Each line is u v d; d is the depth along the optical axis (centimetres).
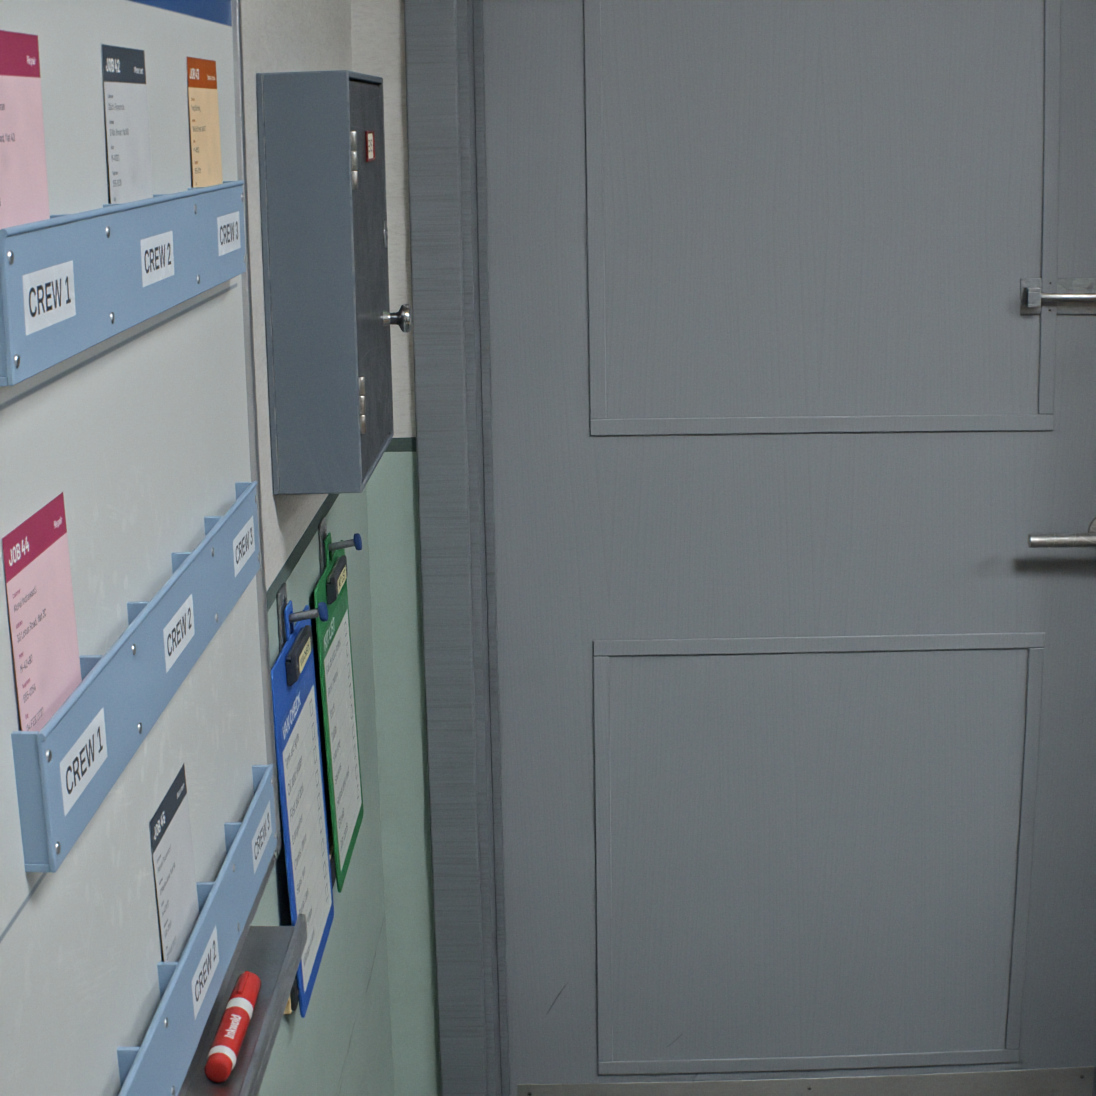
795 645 256.9
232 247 130.0
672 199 244.0
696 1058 271.3
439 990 250.2
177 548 118.1
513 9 238.7
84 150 95.5
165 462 114.9
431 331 230.6
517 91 241.0
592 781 261.8
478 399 239.2
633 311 247.3
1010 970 267.9
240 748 138.9
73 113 93.2
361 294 164.4
